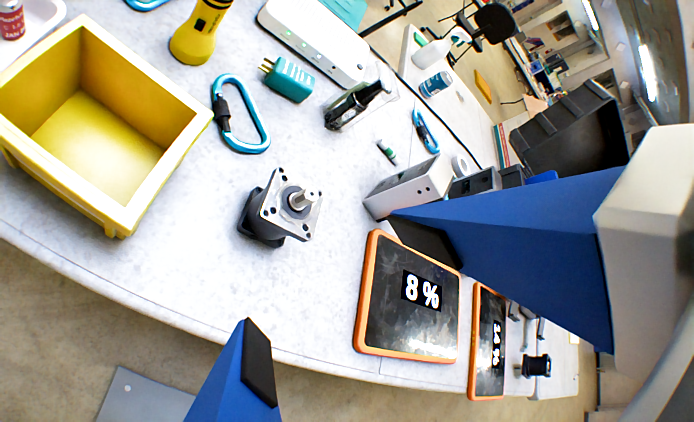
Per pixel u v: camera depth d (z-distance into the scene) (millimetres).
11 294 518
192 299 250
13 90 128
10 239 158
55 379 529
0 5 136
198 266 264
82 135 213
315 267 353
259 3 424
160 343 768
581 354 4825
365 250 417
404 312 413
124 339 701
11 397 427
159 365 742
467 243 62
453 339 476
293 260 337
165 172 185
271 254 320
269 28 406
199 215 279
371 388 1231
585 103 622
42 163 130
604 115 700
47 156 133
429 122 681
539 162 852
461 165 719
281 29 405
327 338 333
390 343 377
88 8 237
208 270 269
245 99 349
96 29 167
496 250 53
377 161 496
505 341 618
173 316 235
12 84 124
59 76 173
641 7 4722
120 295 210
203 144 303
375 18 2409
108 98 223
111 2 257
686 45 2743
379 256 413
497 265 56
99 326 665
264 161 350
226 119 314
